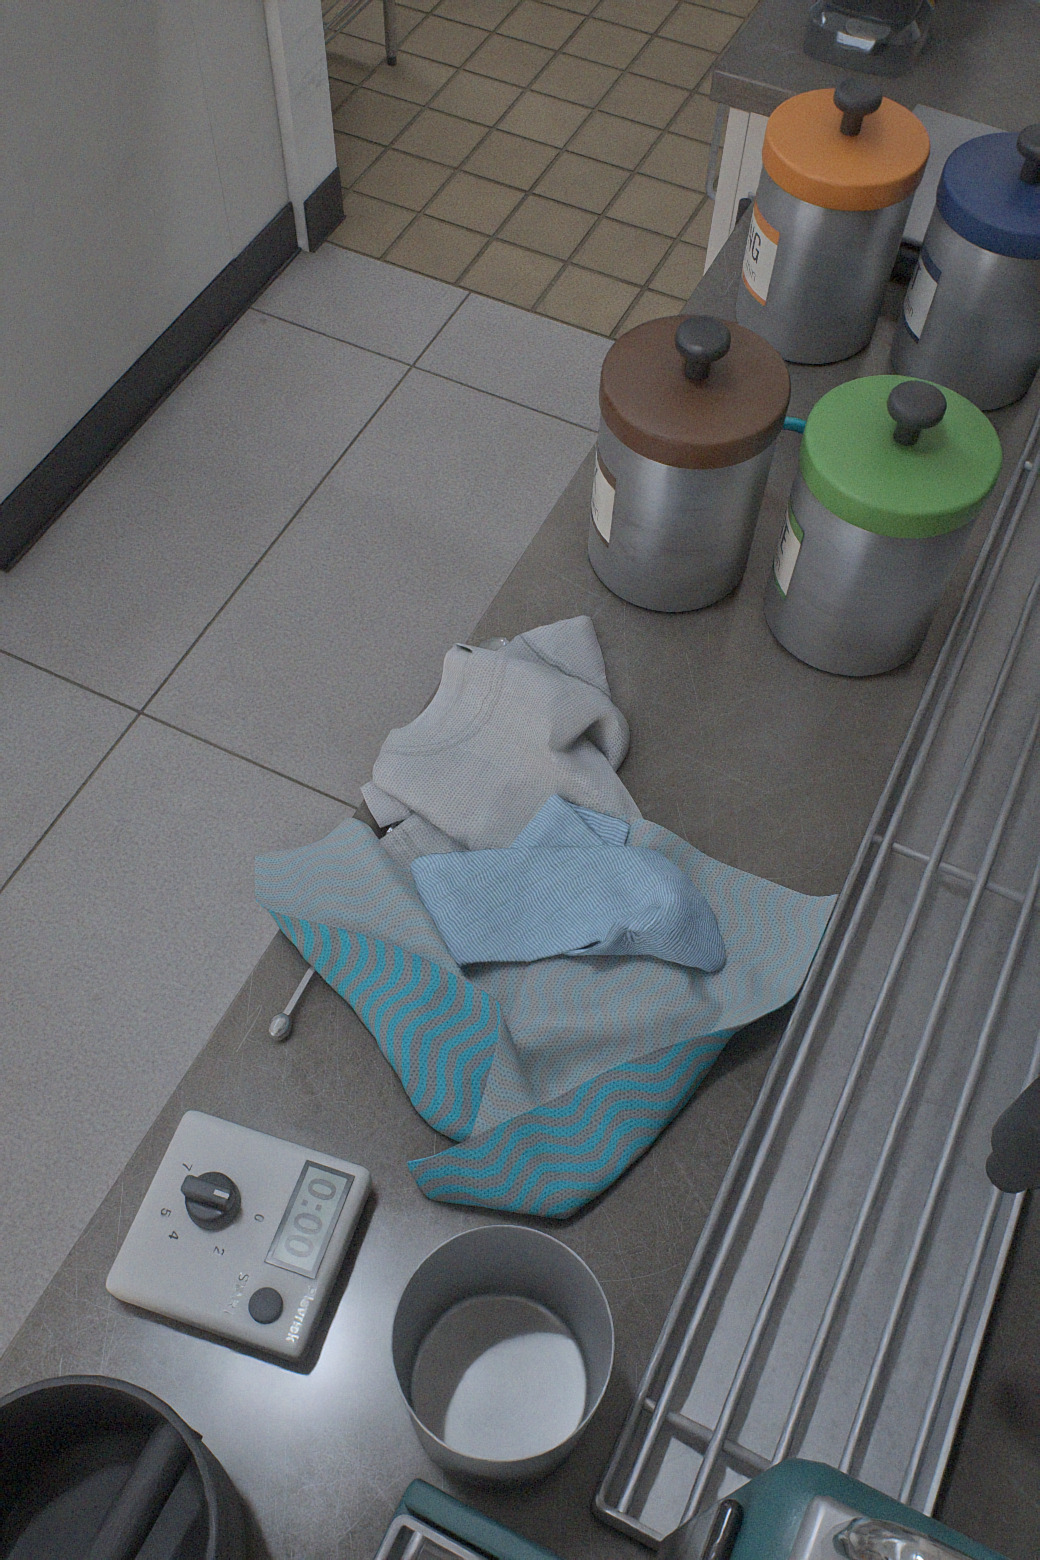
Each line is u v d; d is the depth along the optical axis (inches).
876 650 33.78
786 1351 26.04
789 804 32.75
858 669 34.40
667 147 106.56
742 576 36.51
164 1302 25.44
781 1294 26.59
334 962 29.45
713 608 35.90
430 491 86.73
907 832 32.18
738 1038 29.57
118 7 73.08
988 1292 25.61
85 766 75.28
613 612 35.76
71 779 74.82
